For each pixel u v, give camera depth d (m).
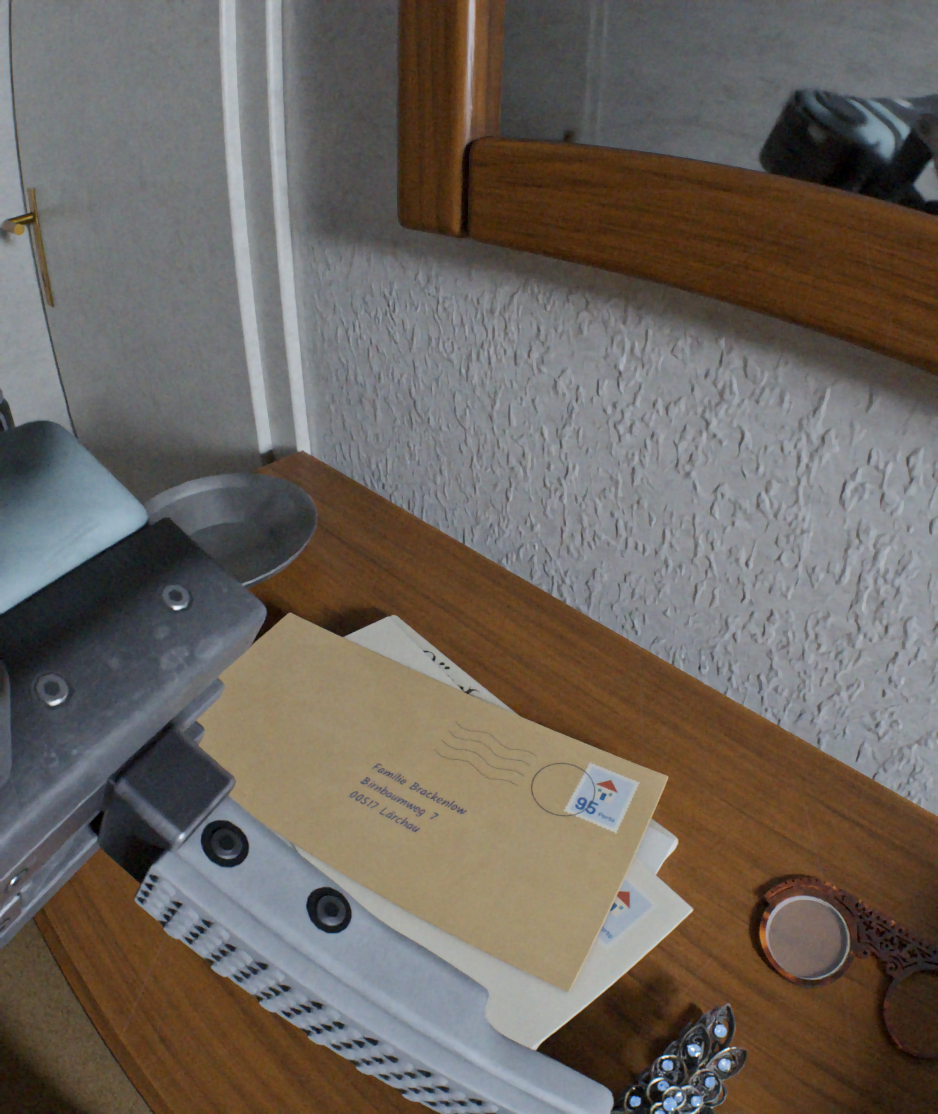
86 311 0.835
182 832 0.070
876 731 0.308
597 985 0.213
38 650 0.064
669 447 0.332
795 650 0.327
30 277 1.012
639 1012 0.214
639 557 0.377
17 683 0.061
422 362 0.433
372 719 0.312
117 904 0.236
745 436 0.299
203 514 0.455
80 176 0.676
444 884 0.245
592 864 0.253
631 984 0.224
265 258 0.485
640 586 0.385
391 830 0.264
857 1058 0.188
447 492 0.473
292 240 0.475
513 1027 0.200
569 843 0.261
